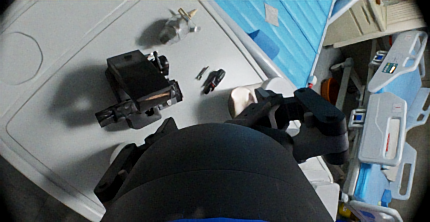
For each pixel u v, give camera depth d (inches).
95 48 10.99
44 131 9.49
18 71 8.90
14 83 8.79
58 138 9.86
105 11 11.29
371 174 59.65
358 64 112.58
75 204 10.06
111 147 11.35
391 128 68.11
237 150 2.12
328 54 101.81
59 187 9.74
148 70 9.23
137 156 5.92
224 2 32.34
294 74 42.12
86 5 10.69
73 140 10.26
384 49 89.20
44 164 9.42
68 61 10.21
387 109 61.92
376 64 74.94
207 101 15.12
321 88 95.06
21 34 8.93
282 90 14.01
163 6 13.35
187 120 14.13
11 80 8.70
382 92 69.64
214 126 2.69
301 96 5.00
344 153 3.59
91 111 10.82
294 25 43.20
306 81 45.06
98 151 10.95
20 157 8.80
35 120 9.27
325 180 21.43
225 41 16.26
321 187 18.69
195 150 2.13
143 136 12.40
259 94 6.43
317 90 93.62
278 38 39.86
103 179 4.49
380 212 49.67
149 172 2.01
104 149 11.14
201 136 2.43
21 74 8.98
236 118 4.62
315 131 3.90
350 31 77.49
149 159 2.35
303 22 45.12
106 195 4.04
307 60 45.67
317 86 93.75
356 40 85.22
